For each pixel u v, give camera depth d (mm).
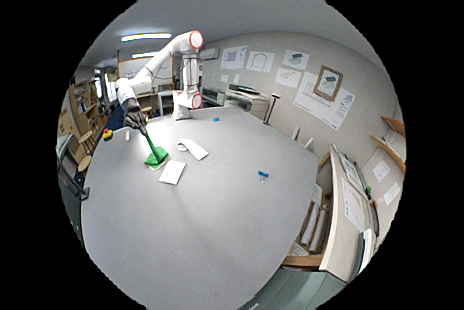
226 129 735
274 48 1094
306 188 429
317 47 633
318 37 518
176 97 596
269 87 1529
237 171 452
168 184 332
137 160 368
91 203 125
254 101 1273
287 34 802
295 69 1061
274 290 163
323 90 895
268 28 869
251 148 608
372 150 524
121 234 135
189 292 88
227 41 1614
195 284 113
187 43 333
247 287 121
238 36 1374
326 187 1254
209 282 126
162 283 85
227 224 272
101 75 1250
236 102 1643
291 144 769
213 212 295
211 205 313
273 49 1116
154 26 642
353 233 168
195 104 653
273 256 197
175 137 558
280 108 1546
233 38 1474
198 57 4093
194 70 492
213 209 303
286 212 323
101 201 163
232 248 214
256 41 1217
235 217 294
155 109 2856
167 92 1647
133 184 279
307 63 881
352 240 143
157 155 367
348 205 305
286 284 162
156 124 640
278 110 1589
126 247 115
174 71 5928
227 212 303
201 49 2647
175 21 704
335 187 435
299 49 840
